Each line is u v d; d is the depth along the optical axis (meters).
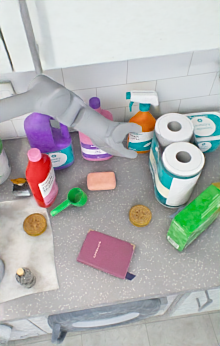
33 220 0.926
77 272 0.855
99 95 1.024
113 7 0.464
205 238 0.900
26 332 1.428
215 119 1.038
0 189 1.012
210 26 0.515
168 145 0.873
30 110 0.605
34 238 0.913
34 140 0.909
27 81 0.939
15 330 1.341
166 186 0.867
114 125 0.782
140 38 0.512
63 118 0.694
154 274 0.847
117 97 1.043
